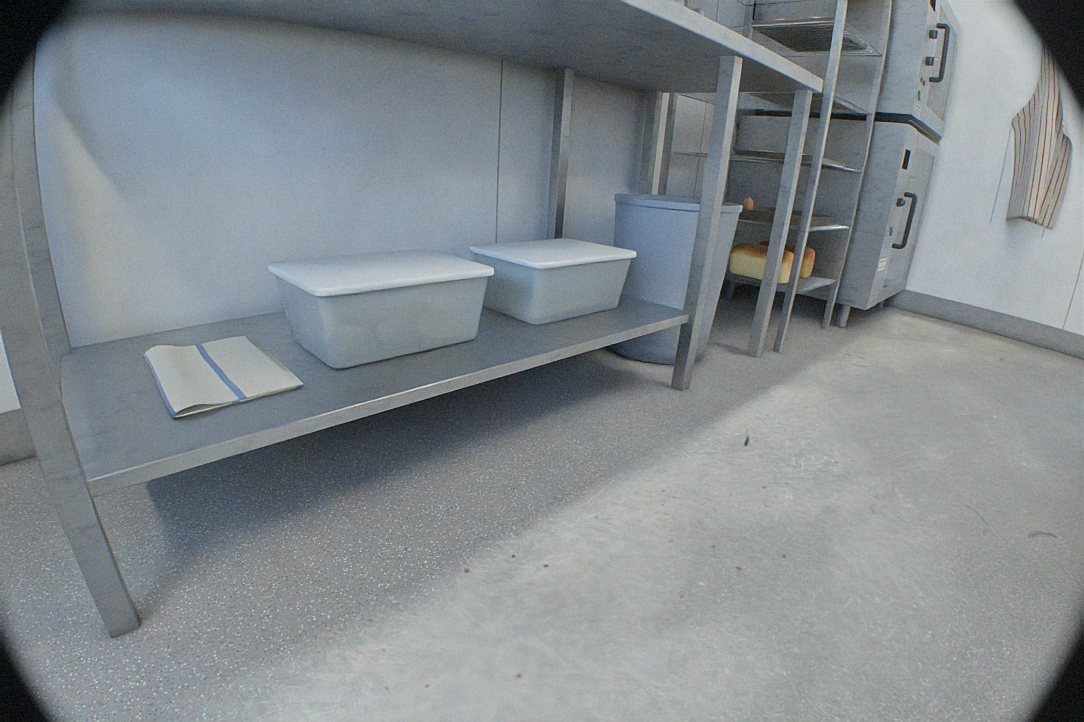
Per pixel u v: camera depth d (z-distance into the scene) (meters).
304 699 0.567
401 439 1.137
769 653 0.667
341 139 1.216
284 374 0.851
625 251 1.350
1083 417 1.462
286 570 0.756
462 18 1.008
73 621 0.611
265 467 1.002
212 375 0.835
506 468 1.055
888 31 1.747
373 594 0.729
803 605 0.748
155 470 0.608
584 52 1.278
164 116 0.948
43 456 0.498
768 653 0.667
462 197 1.505
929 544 0.883
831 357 1.845
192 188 1.030
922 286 2.593
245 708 0.546
